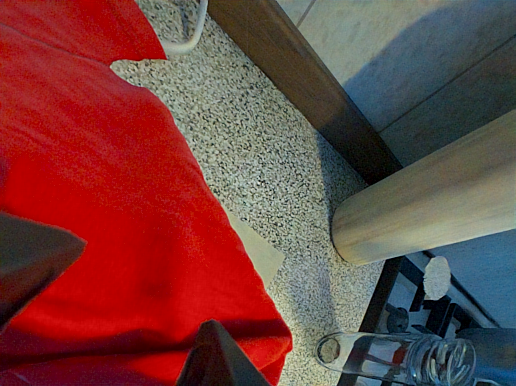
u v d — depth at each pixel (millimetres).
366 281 268
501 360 340
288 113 192
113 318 143
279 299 212
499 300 361
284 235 206
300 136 200
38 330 131
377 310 294
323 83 173
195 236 153
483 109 170
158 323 152
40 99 118
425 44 147
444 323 387
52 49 120
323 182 219
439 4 131
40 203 124
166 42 139
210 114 163
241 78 170
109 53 131
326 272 236
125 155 138
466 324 427
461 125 183
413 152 211
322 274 234
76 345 141
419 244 190
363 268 262
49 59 119
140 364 136
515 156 126
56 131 122
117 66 135
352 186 237
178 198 141
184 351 145
